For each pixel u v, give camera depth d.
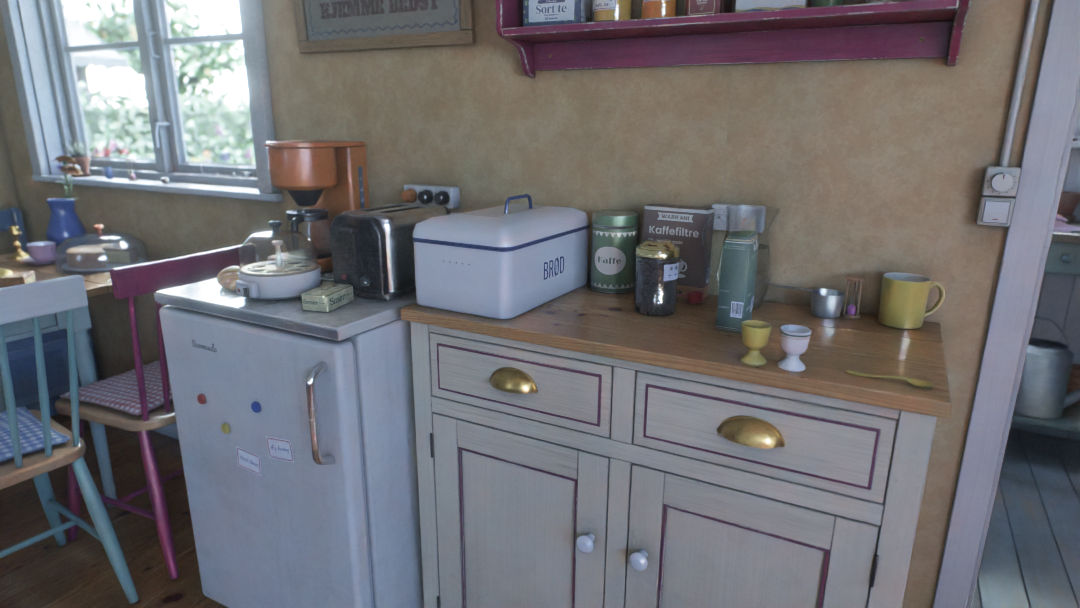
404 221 1.407
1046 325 2.636
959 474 1.307
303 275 1.403
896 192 1.252
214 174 2.271
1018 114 1.137
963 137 1.182
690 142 1.412
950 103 1.179
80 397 1.857
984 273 1.215
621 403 1.142
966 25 1.142
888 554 0.986
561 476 1.242
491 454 1.309
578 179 1.555
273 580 1.512
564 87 1.517
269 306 1.361
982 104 1.158
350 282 1.422
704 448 1.086
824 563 1.039
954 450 1.309
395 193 1.824
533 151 1.593
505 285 1.225
